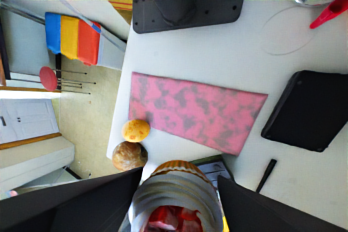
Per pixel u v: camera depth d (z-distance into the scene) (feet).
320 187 0.597
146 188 0.244
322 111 0.480
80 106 5.959
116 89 4.777
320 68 0.499
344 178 0.554
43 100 6.594
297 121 0.519
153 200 0.222
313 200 0.622
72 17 2.978
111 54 3.417
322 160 0.569
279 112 0.535
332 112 0.470
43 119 6.671
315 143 0.514
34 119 6.340
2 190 4.975
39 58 5.044
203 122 0.740
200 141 0.781
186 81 0.716
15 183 5.266
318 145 0.511
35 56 4.919
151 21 0.689
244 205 0.185
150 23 0.694
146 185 0.240
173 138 0.863
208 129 0.738
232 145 0.703
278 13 0.507
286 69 0.540
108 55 3.350
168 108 0.810
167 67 0.752
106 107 5.251
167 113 0.823
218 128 0.711
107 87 4.940
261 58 0.565
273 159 0.641
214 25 0.605
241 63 0.599
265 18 0.527
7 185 5.044
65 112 6.618
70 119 6.593
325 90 0.462
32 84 5.232
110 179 0.191
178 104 0.774
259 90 0.598
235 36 0.583
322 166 0.574
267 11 0.519
